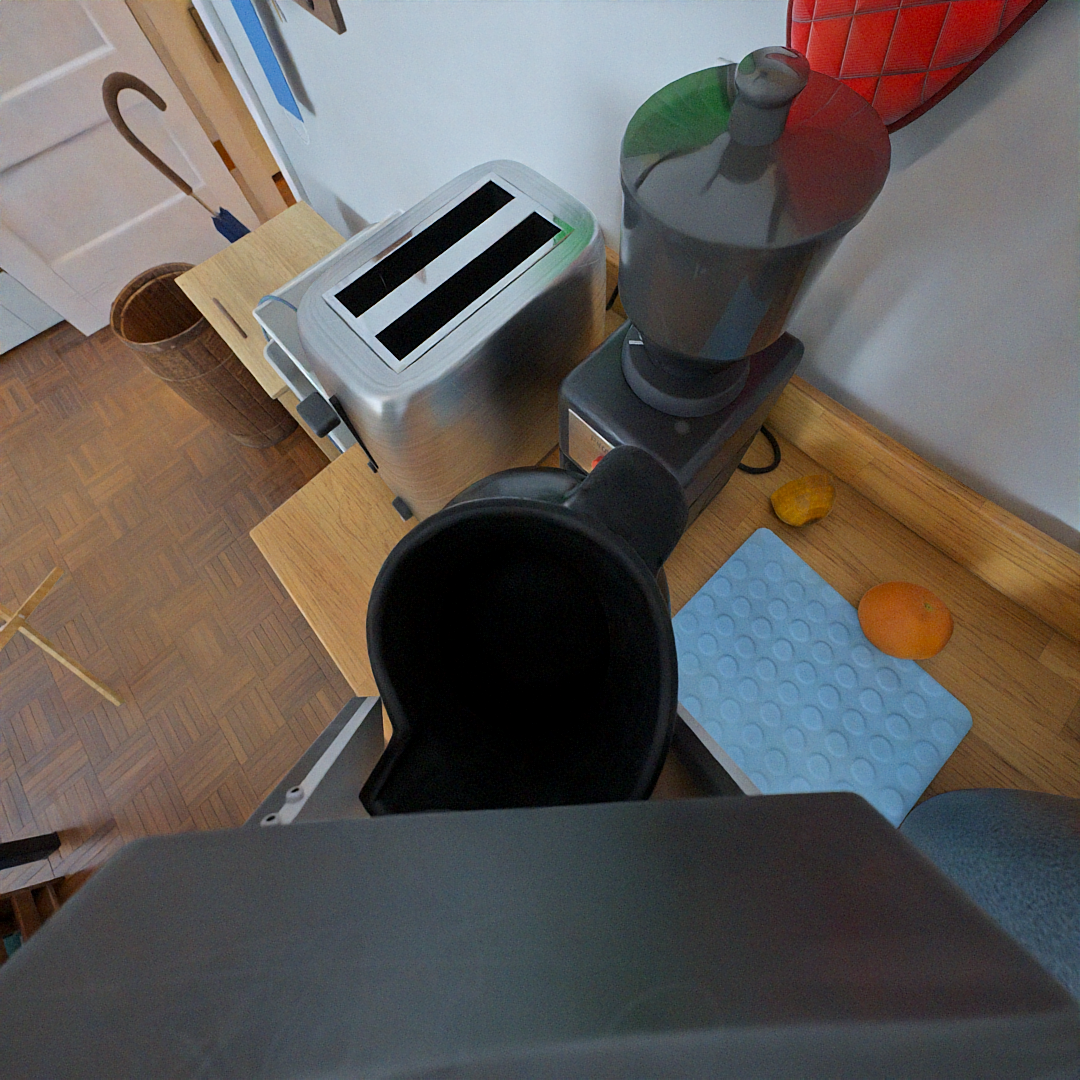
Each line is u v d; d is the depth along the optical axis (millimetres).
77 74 1503
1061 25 238
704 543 448
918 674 389
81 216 1687
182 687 1340
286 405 938
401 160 800
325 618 445
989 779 362
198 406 1420
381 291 363
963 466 401
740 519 455
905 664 393
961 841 281
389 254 349
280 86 910
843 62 271
